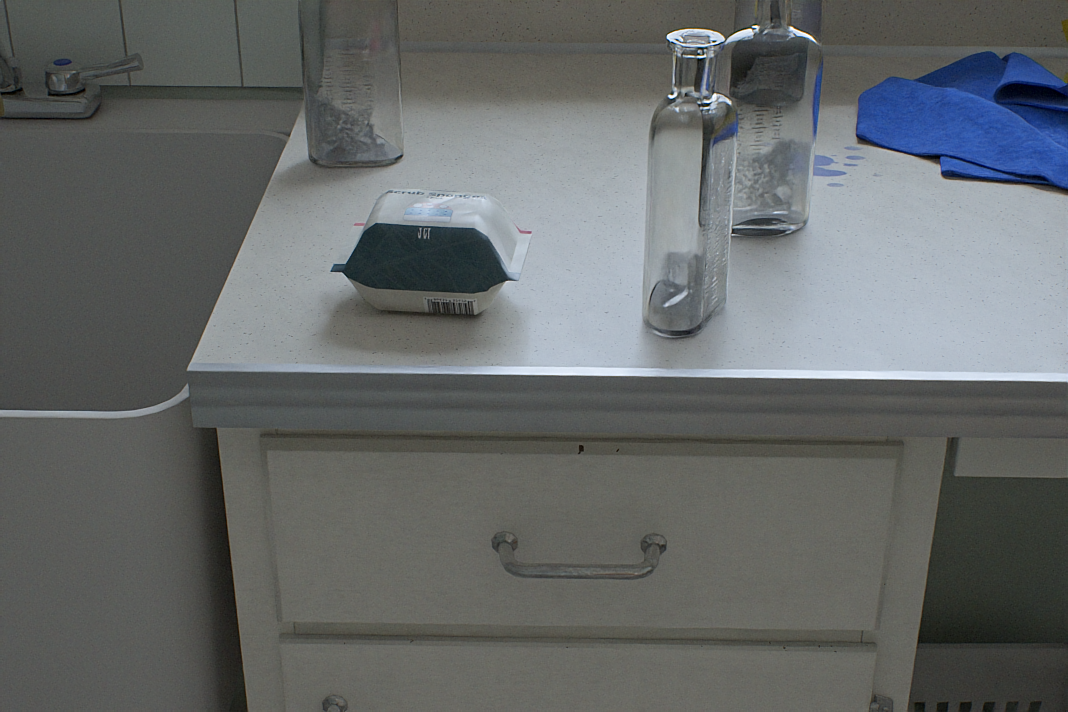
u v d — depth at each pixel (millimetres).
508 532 1018
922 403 940
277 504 1012
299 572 1037
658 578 1034
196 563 1092
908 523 1024
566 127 1300
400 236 972
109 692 1124
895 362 952
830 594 1038
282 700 1106
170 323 1522
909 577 1045
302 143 1266
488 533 1020
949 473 1716
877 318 1003
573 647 1067
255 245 1096
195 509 1071
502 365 948
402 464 995
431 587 1041
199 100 1513
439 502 1009
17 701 1130
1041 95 1299
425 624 1071
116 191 1465
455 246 969
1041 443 993
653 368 944
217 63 1504
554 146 1262
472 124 1305
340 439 995
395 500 1009
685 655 1065
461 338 978
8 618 1089
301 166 1224
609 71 1425
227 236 1482
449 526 1018
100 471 1021
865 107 1304
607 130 1294
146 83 1515
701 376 935
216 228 1479
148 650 1104
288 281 1047
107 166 1455
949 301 1024
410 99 1358
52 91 1459
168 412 1012
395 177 1205
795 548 1020
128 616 1086
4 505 1037
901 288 1041
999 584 1786
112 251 1491
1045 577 1780
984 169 1210
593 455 990
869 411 944
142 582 1071
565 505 1008
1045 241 1106
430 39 1473
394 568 1034
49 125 1453
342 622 1057
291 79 1510
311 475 1001
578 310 1011
